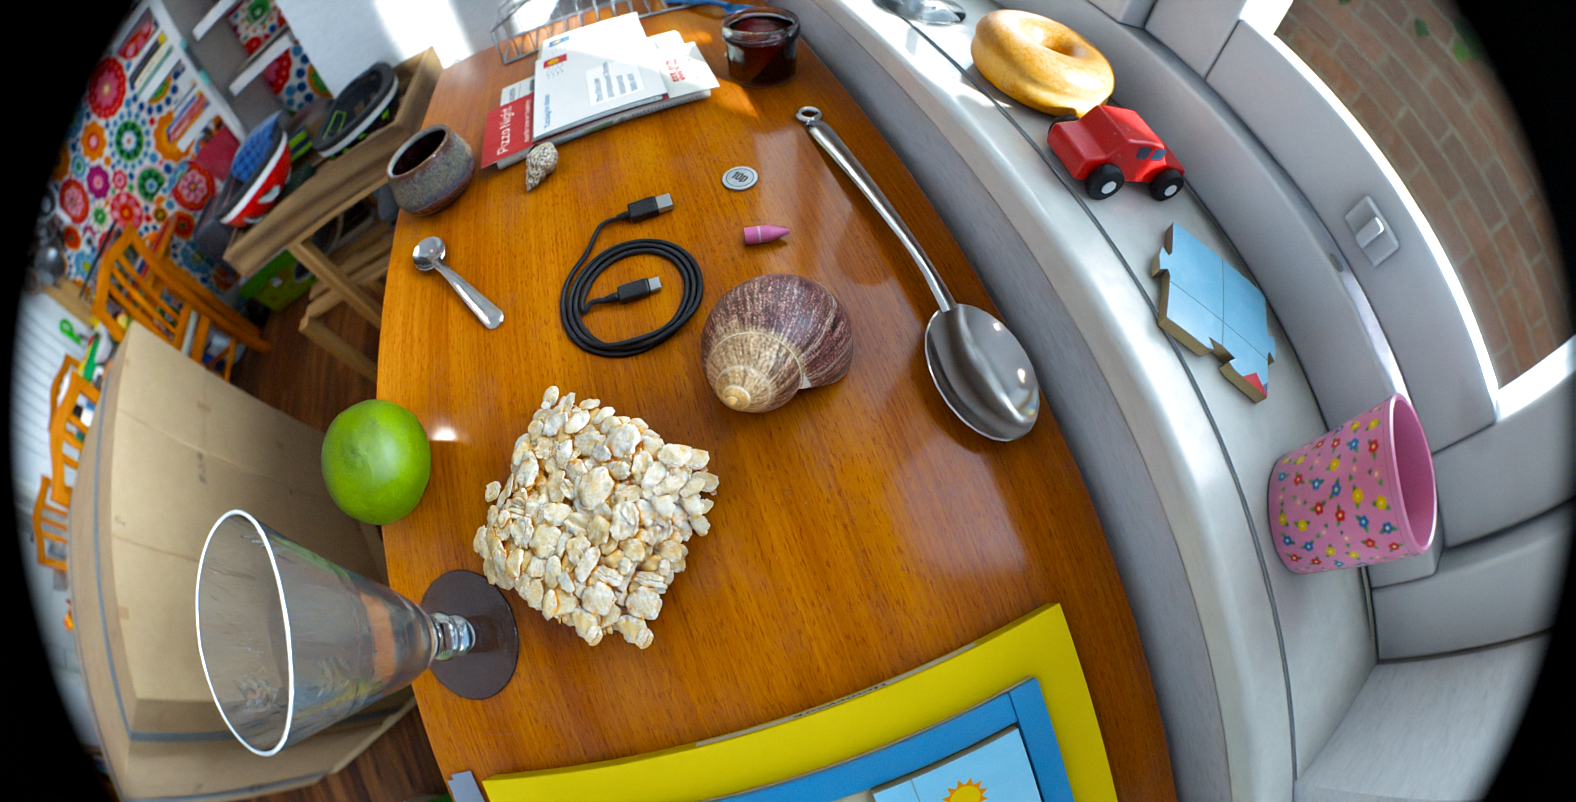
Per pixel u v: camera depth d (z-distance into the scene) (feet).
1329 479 0.382
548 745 0.660
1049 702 0.658
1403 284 0.334
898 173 1.071
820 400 0.875
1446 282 0.233
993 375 0.890
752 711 0.700
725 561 0.782
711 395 0.876
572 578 0.643
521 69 1.292
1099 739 0.629
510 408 0.862
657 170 1.067
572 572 0.647
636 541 0.640
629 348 0.884
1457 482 0.255
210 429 1.633
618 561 0.634
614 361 0.896
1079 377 0.860
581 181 1.061
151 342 1.112
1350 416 0.489
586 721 0.681
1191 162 0.688
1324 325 0.512
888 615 0.756
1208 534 0.503
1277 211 0.537
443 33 1.963
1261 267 0.623
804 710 0.701
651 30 1.341
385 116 1.742
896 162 1.085
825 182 1.053
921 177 1.162
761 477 0.829
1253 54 0.444
